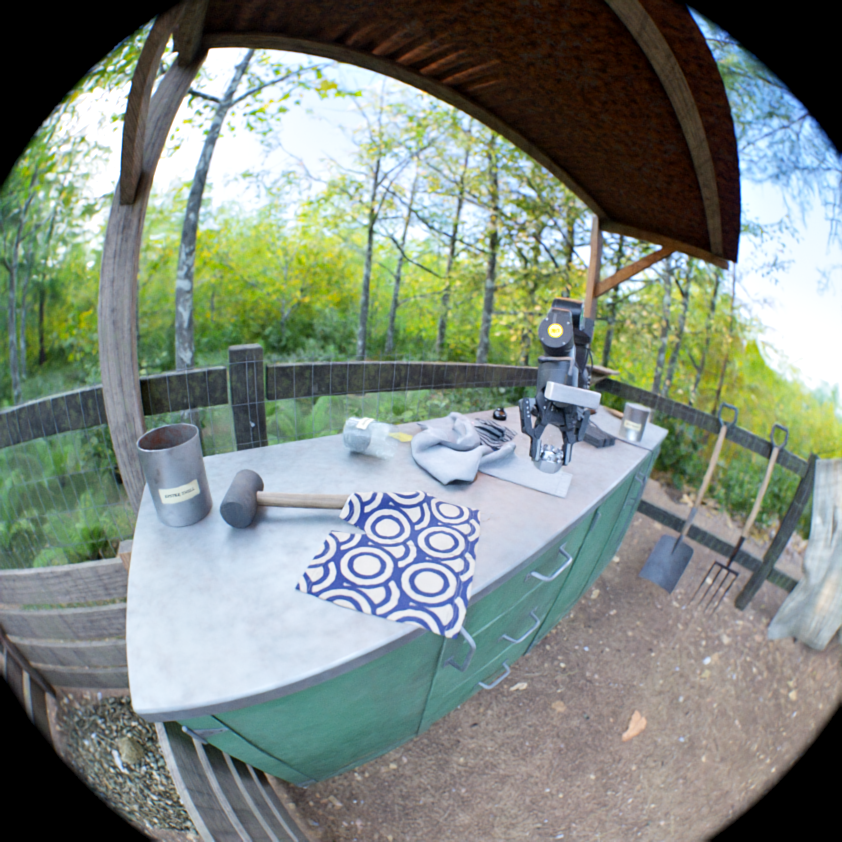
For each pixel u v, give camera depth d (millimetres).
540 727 695
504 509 537
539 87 416
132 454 458
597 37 149
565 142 676
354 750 429
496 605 486
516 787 474
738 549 963
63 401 335
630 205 961
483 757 600
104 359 364
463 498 561
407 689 417
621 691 774
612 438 898
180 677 162
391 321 7007
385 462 663
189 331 1351
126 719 281
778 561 1230
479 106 584
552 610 843
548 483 632
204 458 563
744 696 456
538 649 1038
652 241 1087
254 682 193
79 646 299
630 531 1845
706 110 179
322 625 279
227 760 295
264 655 225
